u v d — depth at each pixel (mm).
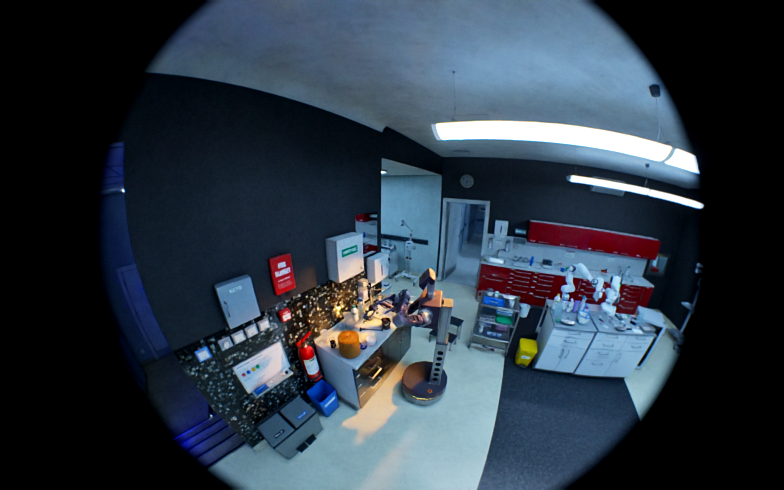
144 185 467
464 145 3079
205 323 805
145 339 1602
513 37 584
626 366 1235
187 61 433
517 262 3816
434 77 1113
